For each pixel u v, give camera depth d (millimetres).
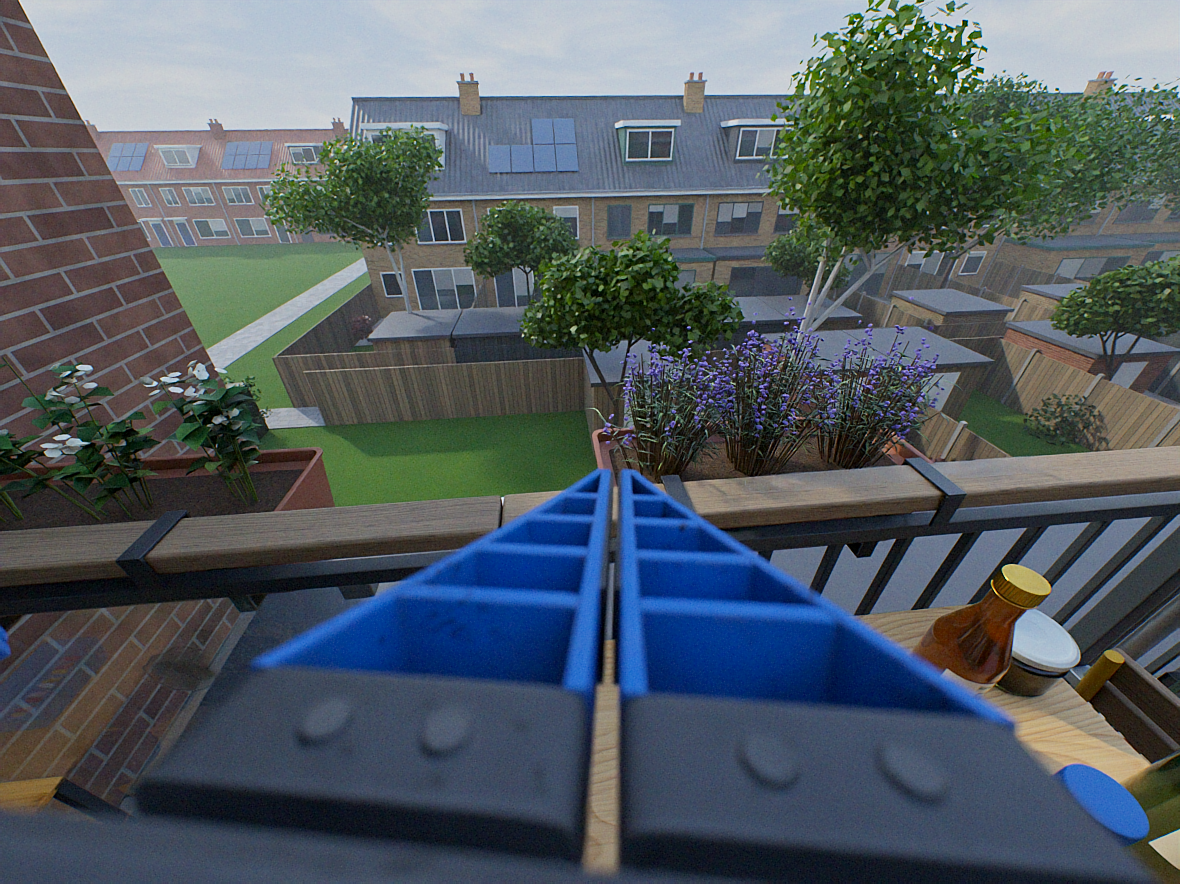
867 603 691
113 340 1174
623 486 110
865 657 52
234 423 551
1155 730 560
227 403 546
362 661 56
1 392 928
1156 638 740
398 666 62
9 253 957
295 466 695
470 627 61
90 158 1144
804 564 1805
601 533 81
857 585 1714
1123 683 582
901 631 556
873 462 678
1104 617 800
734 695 60
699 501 521
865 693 52
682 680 60
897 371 620
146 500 632
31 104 1017
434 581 66
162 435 1303
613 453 717
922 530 591
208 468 543
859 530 579
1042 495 543
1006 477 551
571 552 74
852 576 1751
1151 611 796
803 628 56
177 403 564
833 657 57
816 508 516
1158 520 647
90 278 1124
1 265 941
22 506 626
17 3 1002
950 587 1700
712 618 57
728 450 686
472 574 74
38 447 988
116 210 1205
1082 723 464
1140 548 675
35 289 1001
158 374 1302
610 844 388
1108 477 548
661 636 58
